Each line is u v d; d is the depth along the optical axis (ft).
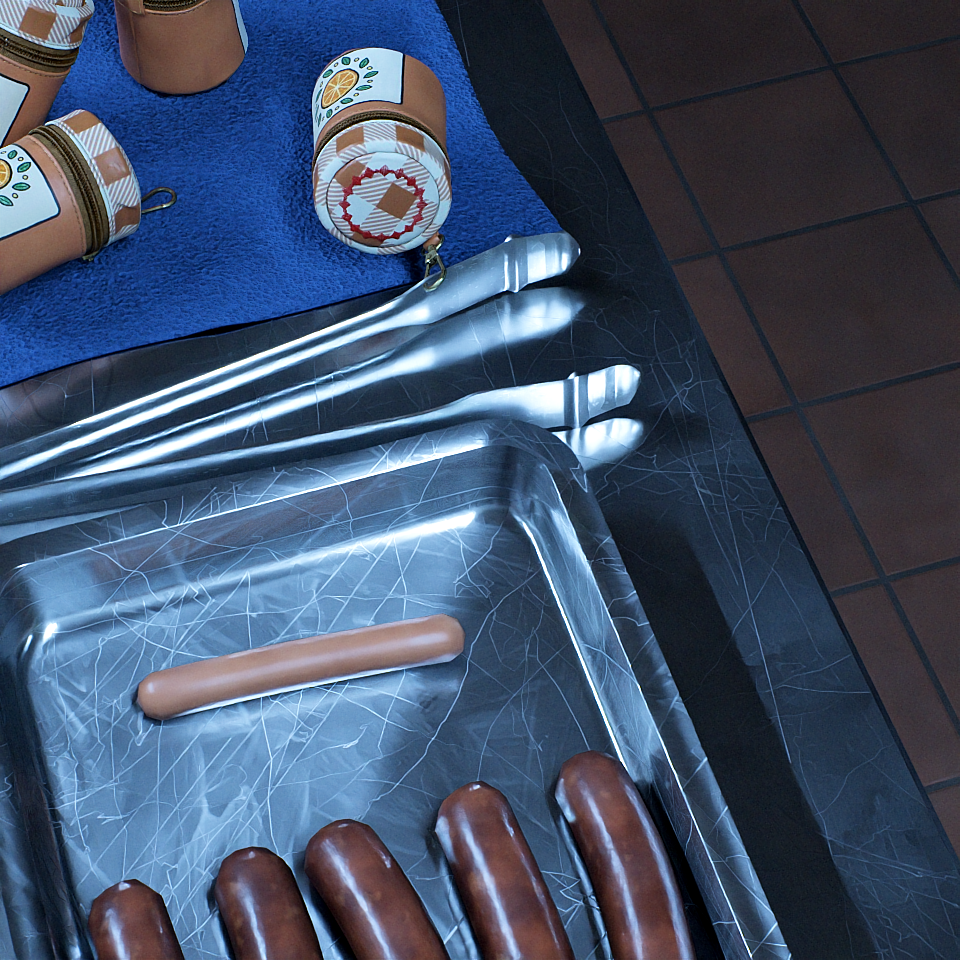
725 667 3.179
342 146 3.423
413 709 3.141
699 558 3.285
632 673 3.023
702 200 7.622
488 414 3.378
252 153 3.756
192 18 3.699
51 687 3.170
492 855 2.891
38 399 3.470
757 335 7.284
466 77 3.848
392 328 3.494
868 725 3.122
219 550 3.227
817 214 7.578
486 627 3.216
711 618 3.225
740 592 3.250
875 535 6.832
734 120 7.833
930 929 2.947
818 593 3.247
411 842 3.024
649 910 2.847
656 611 3.234
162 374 3.494
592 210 3.676
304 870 2.936
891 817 3.041
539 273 3.558
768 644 3.199
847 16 8.121
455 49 3.887
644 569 3.275
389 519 3.286
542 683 3.162
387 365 3.498
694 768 2.938
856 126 7.809
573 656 3.186
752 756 3.097
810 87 7.920
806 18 8.118
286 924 2.852
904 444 7.026
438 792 3.067
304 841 3.028
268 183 3.717
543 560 3.275
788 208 7.596
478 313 3.555
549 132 3.778
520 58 3.879
